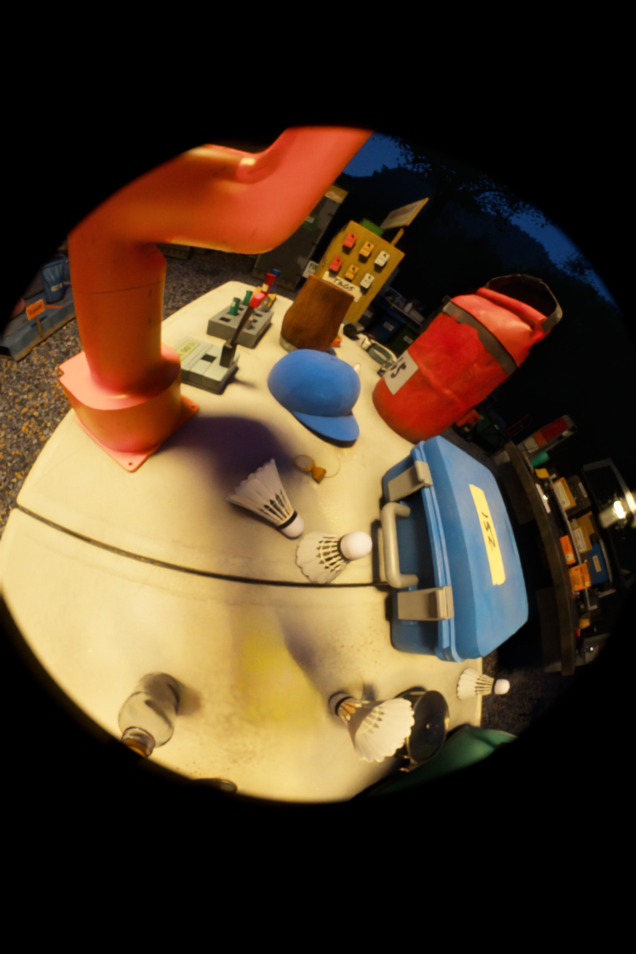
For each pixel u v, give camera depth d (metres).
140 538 0.159
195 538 0.187
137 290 0.088
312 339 0.400
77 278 0.052
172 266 1.989
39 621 0.059
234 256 3.618
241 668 0.138
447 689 0.190
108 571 0.127
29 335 0.514
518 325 0.210
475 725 0.149
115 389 0.137
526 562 1.064
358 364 0.540
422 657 0.212
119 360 0.120
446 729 0.112
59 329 0.773
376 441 0.411
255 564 0.203
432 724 0.117
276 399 0.339
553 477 1.185
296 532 0.220
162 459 0.209
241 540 0.209
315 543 0.218
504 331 0.225
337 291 0.314
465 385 0.325
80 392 0.121
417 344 0.374
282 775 0.070
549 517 0.893
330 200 1.746
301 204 0.072
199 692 0.108
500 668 1.025
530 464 1.110
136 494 0.176
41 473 0.119
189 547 0.180
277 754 0.088
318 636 0.186
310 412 0.330
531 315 0.190
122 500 0.165
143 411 0.160
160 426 0.196
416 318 3.596
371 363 0.638
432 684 0.190
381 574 0.262
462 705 0.175
